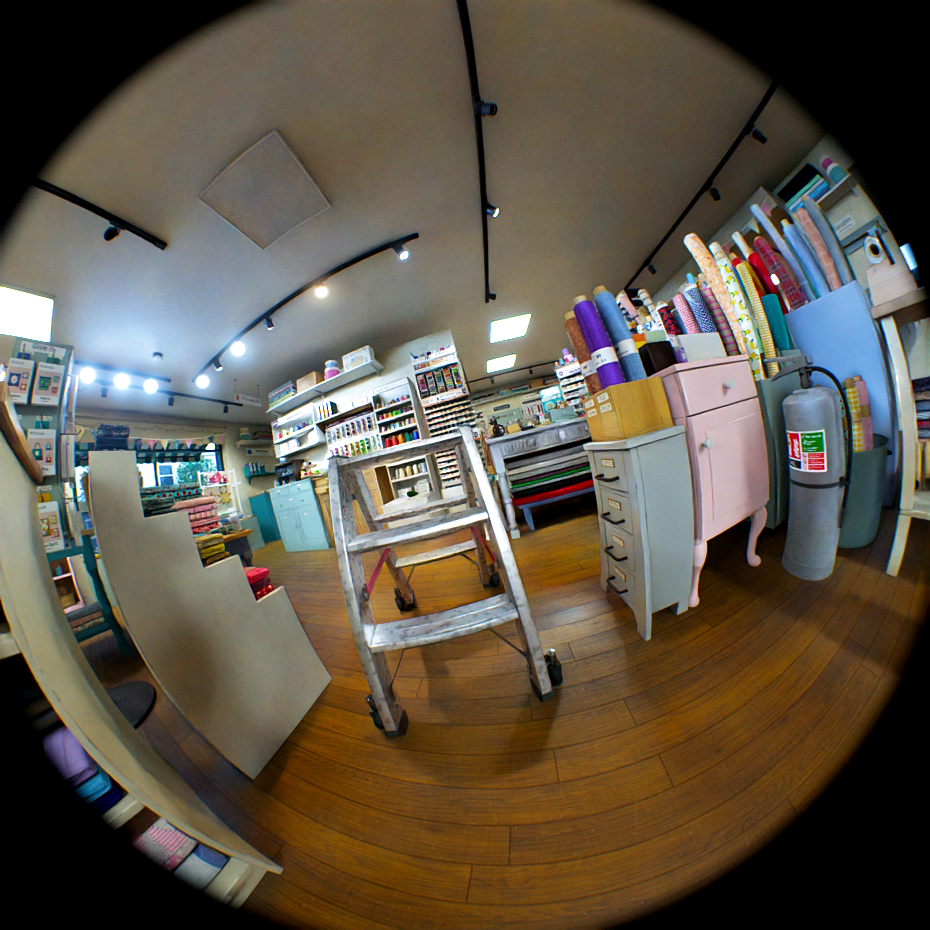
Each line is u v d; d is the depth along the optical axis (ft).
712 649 0.845
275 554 7.757
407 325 8.268
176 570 0.859
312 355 8.164
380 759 0.840
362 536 1.848
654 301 7.651
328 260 4.164
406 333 8.832
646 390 1.560
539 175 2.672
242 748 0.517
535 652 1.298
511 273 6.247
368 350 7.773
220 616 1.044
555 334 11.540
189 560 0.984
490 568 3.305
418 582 4.011
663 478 1.457
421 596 3.477
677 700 0.670
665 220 3.183
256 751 0.583
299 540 7.766
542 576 3.191
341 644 2.389
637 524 1.544
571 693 1.186
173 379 5.039
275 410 8.726
